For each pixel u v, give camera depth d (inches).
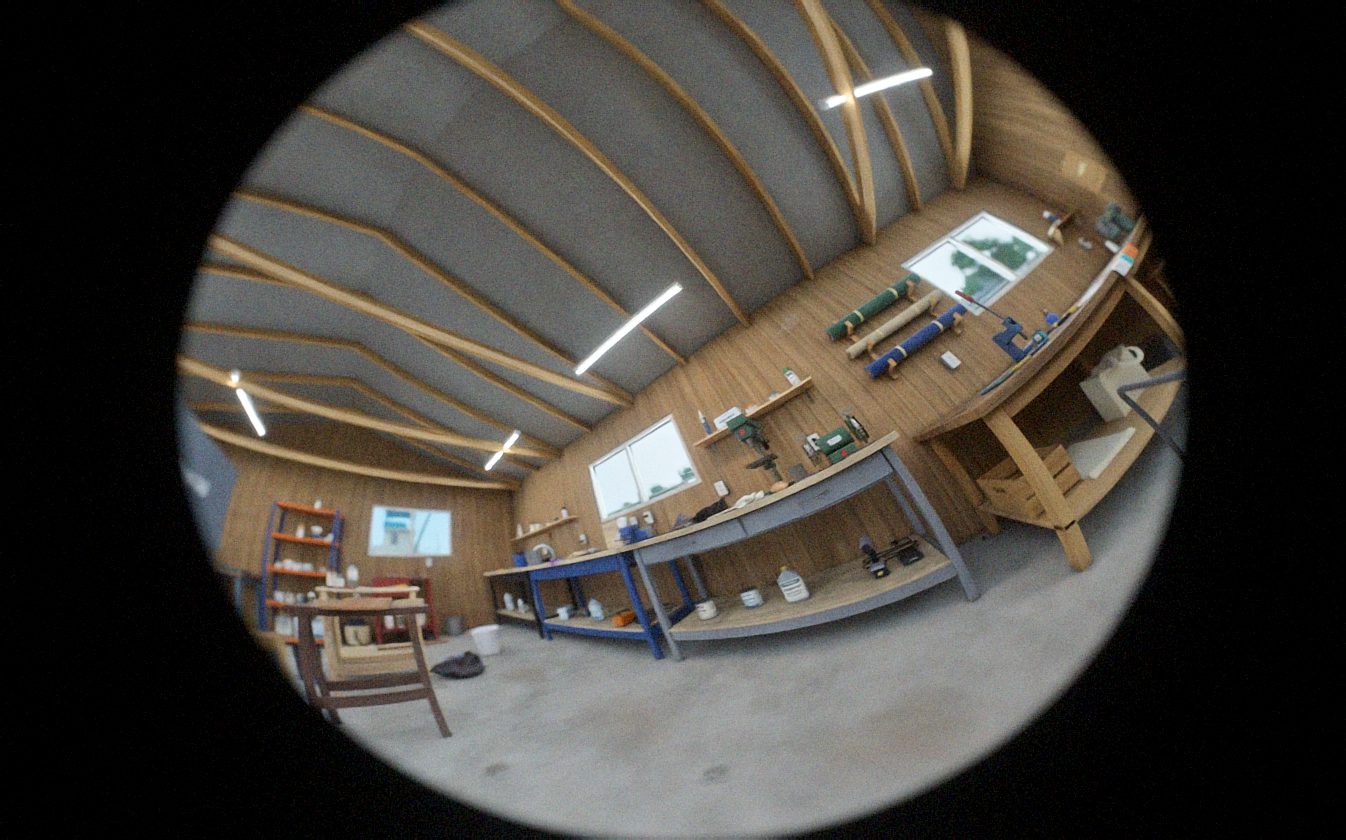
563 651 49.37
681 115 38.35
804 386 64.48
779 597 41.64
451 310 65.85
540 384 96.57
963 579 18.89
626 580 52.36
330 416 42.98
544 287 69.22
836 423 59.38
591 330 83.77
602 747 11.30
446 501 112.82
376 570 57.29
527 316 74.93
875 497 47.77
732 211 60.82
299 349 39.20
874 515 46.36
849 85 19.68
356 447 80.92
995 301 38.62
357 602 17.41
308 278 18.75
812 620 29.26
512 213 50.49
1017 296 34.14
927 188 51.00
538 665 39.19
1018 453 16.40
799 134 42.62
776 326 79.23
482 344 58.70
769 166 50.66
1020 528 21.08
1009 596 11.82
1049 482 12.40
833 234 67.47
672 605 60.37
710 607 44.15
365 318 55.38
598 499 100.90
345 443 75.82
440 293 60.54
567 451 124.70
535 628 76.11
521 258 60.80
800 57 22.45
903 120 32.92
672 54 23.61
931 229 52.86
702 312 85.56
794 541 54.66
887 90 25.54
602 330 84.56
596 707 21.46
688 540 47.89
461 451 119.62
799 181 54.07
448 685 21.25
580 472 112.63
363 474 78.20
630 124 38.90
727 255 71.29
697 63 26.17
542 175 44.93
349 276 40.54
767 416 71.41
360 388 70.97
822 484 37.91
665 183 52.85
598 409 112.27
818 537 51.81
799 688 18.28
